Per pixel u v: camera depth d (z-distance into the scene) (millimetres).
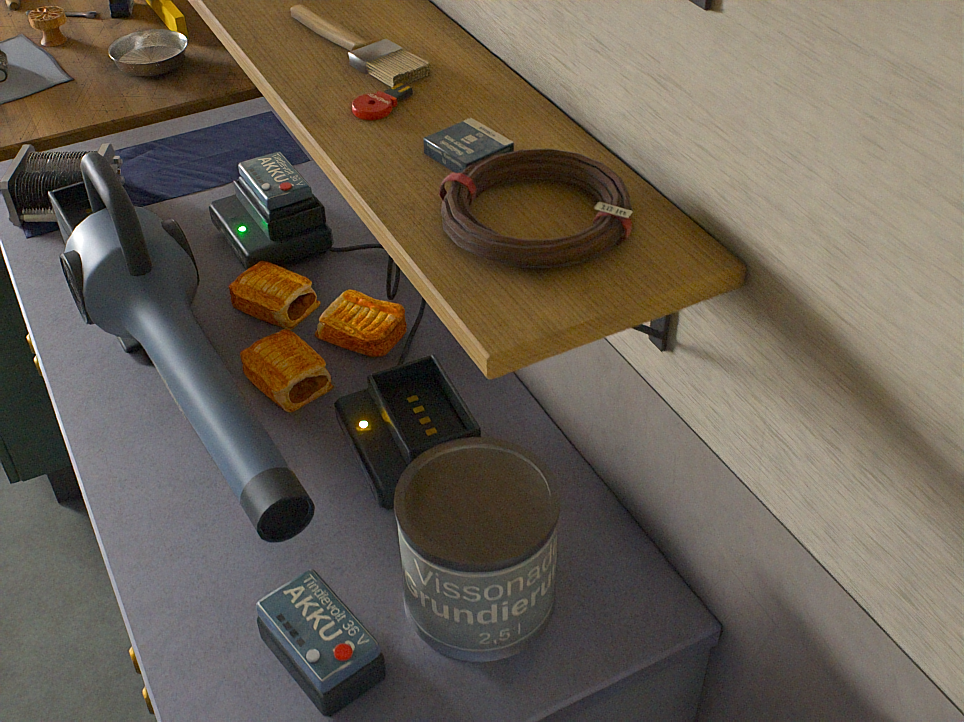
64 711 2052
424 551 992
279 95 1102
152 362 1434
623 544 1194
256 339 1465
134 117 1976
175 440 1325
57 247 1634
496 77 1123
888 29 669
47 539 2365
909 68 664
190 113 2022
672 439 1084
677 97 891
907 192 698
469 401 1368
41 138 1921
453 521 1020
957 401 718
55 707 2059
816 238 792
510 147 992
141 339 1326
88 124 1953
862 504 845
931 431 749
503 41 1139
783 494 940
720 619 1116
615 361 1141
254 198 1577
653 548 1189
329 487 1263
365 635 1038
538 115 1063
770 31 765
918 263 709
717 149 865
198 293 1543
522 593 1030
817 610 947
